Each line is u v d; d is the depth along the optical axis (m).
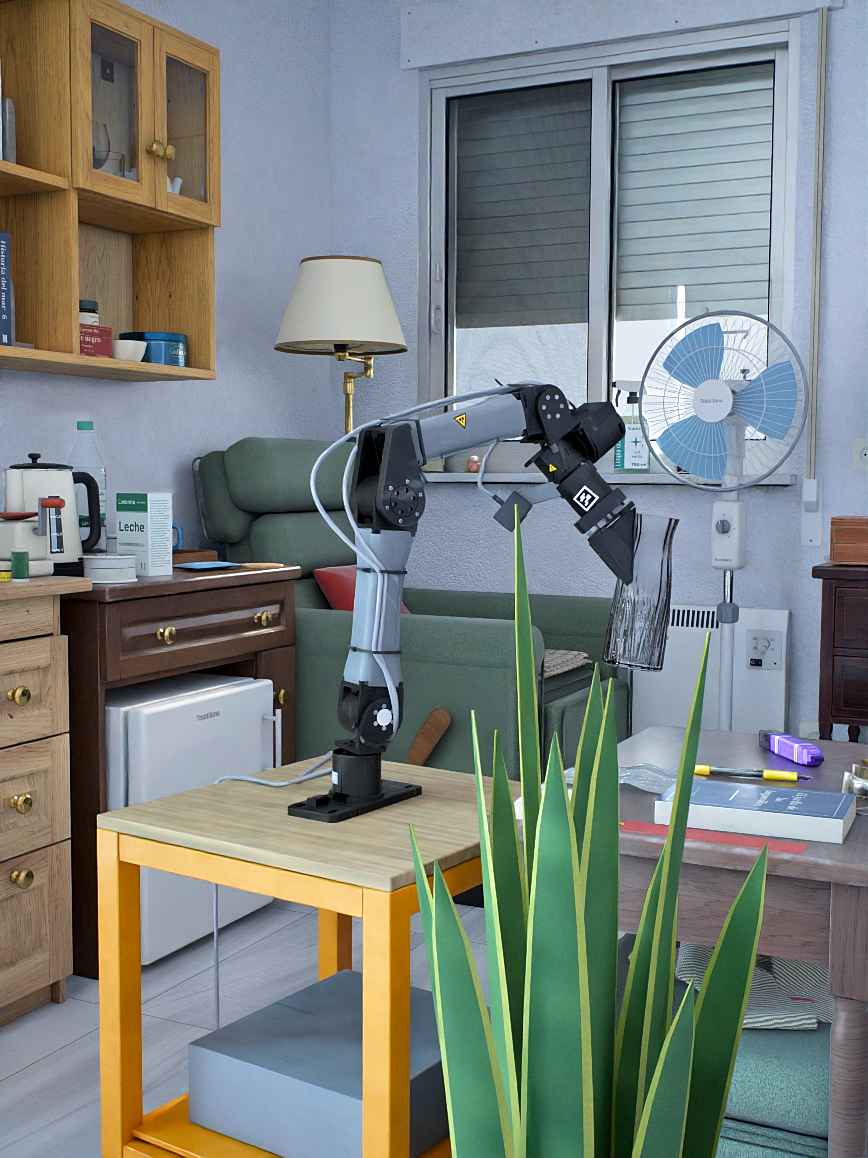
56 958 2.389
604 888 0.999
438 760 2.978
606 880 0.999
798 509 3.448
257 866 1.489
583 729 1.103
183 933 2.638
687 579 3.589
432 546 3.916
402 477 1.644
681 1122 0.993
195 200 3.008
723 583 3.301
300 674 3.122
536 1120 0.991
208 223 3.049
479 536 3.848
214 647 2.782
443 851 1.480
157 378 3.101
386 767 1.902
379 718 1.657
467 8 3.733
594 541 1.776
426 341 3.885
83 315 2.934
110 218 2.979
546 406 1.748
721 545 3.269
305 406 3.914
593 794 0.983
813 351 3.374
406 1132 1.429
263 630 2.947
